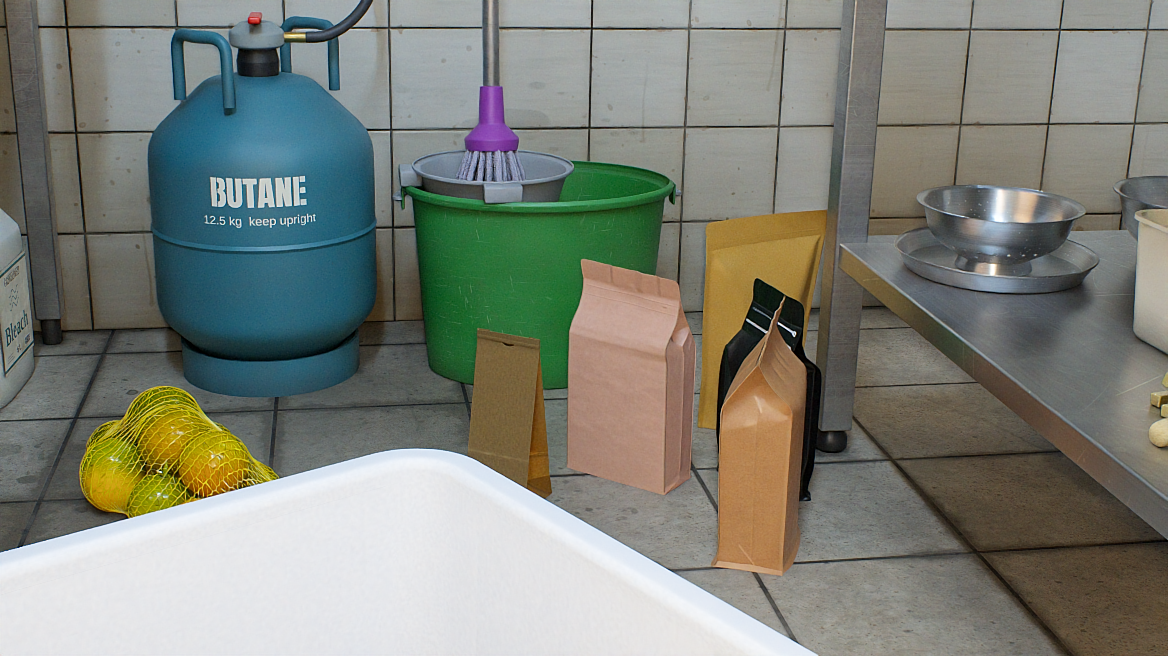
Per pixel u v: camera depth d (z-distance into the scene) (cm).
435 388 199.5
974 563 153.7
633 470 169.3
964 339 139.0
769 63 224.2
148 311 220.1
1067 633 140.2
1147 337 138.0
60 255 215.3
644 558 82.7
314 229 187.8
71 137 210.4
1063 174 238.3
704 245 231.7
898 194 234.5
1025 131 234.8
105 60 207.9
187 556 87.0
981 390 203.6
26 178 204.5
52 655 83.0
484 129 198.5
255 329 189.1
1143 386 127.6
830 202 173.5
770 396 146.7
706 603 77.8
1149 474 109.3
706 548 155.6
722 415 147.8
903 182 234.0
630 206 193.8
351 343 202.0
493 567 92.1
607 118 222.7
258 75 190.9
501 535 90.8
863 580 149.5
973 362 136.7
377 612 97.0
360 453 177.7
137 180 213.8
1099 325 144.0
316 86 193.5
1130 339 140.0
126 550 84.4
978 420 192.7
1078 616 143.4
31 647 82.1
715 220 230.7
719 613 76.9
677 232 230.3
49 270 209.0
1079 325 143.9
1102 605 145.6
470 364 199.7
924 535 159.7
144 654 86.7
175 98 188.7
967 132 233.2
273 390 194.7
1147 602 146.4
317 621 94.0
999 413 195.3
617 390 167.2
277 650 92.6
